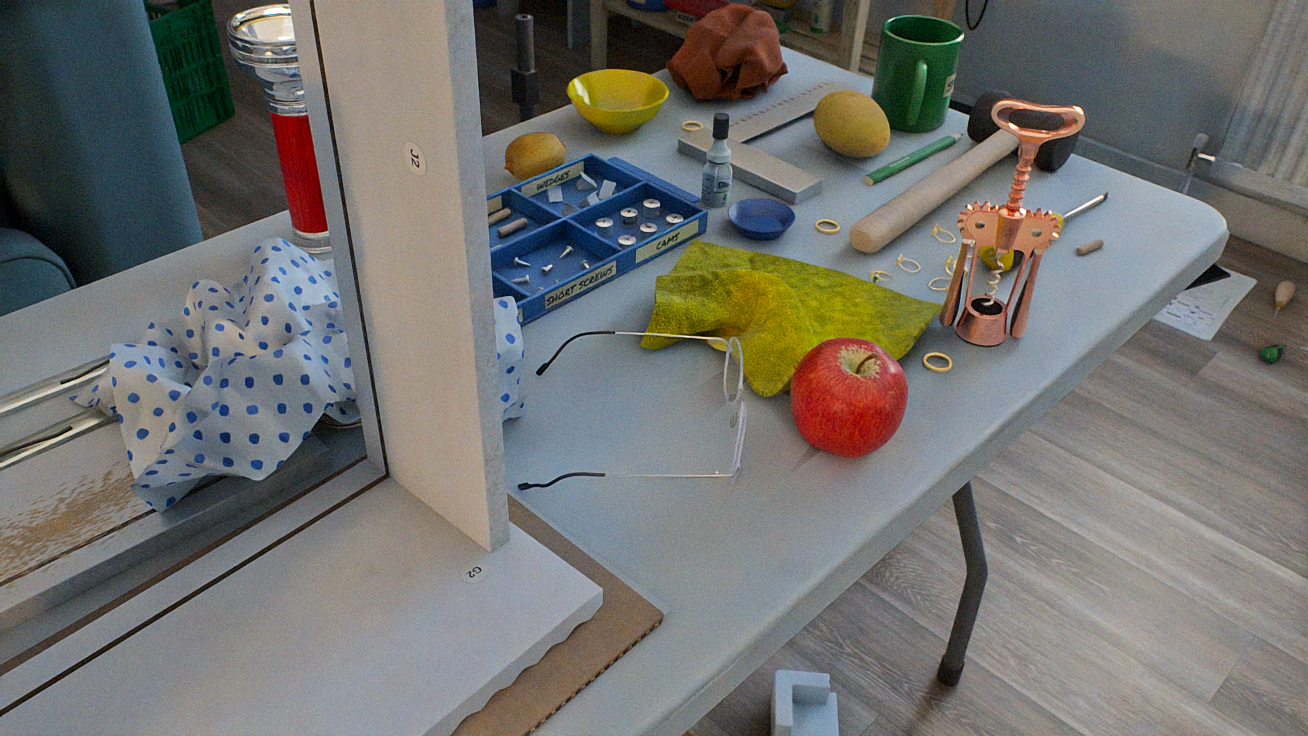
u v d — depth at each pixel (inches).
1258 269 93.01
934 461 28.86
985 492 70.26
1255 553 66.74
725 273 33.03
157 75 46.96
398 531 25.05
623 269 35.37
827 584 26.22
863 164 42.29
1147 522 68.56
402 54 18.30
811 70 49.48
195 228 51.45
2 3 41.81
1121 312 34.72
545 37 129.65
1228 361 82.38
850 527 26.85
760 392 30.44
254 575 23.88
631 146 42.89
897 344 32.20
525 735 21.83
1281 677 59.47
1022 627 61.64
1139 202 40.54
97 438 27.68
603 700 22.69
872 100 42.09
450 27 17.27
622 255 34.99
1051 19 101.42
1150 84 97.53
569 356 31.99
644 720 22.35
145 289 34.04
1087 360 33.86
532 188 38.91
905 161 41.97
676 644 23.88
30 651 22.97
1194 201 40.74
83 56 44.00
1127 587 64.24
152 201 48.91
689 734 44.38
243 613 23.05
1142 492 70.71
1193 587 64.40
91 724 20.84
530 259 35.82
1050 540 67.07
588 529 26.52
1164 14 94.17
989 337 32.83
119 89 45.62
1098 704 57.72
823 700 55.93
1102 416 76.73
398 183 20.21
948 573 64.68
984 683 58.55
